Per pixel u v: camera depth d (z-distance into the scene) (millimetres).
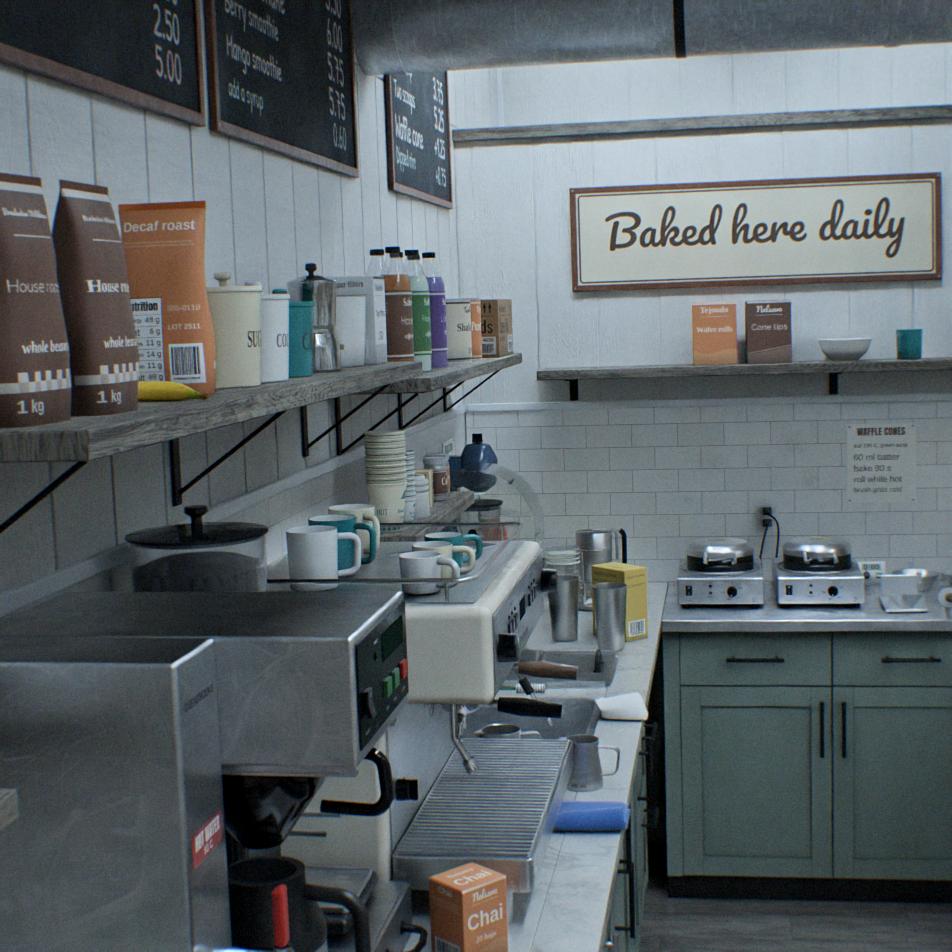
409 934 2215
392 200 4050
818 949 4245
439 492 3826
